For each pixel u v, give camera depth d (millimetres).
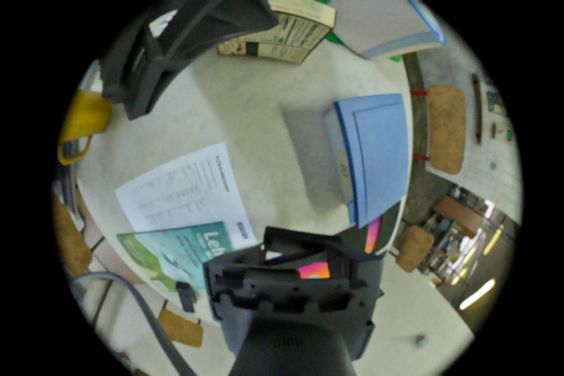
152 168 132
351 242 286
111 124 74
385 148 141
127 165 113
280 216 218
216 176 166
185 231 178
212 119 136
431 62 526
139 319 549
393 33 50
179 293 208
